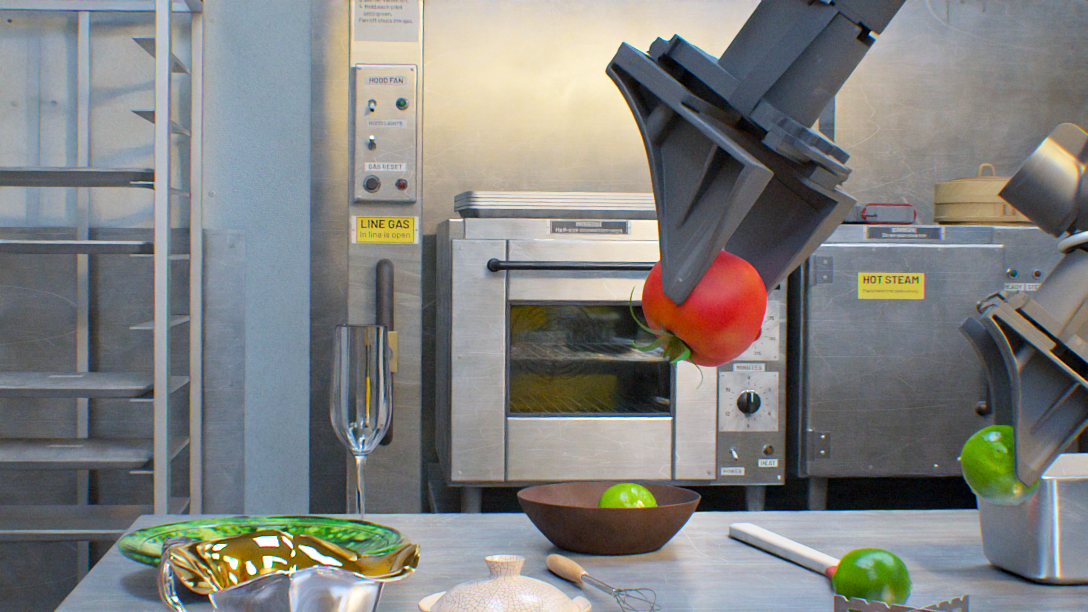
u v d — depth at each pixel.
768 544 1.627
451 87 3.997
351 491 3.204
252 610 0.954
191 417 3.877
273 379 3.979
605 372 3.866
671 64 0.842
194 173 3.865
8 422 3.922
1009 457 1.165
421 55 3.197
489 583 1.114
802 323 3.326
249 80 3.958
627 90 0.822
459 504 3.548
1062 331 1.158
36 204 3.917
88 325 3.934
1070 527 1.456
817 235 0.861
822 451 3.280
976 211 3.417
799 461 3.333
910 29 4.094
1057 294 1.178
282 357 3.980
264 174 3.966
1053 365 1.153
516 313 3.845
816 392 3.281
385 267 3.146
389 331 3.145
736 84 0.812
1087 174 1.175
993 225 3.415
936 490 3.806
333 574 0.940
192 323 3.873
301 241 3.978
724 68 0.829
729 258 0.829
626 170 4.039
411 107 3.163
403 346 3.206
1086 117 4.139
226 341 3.964
